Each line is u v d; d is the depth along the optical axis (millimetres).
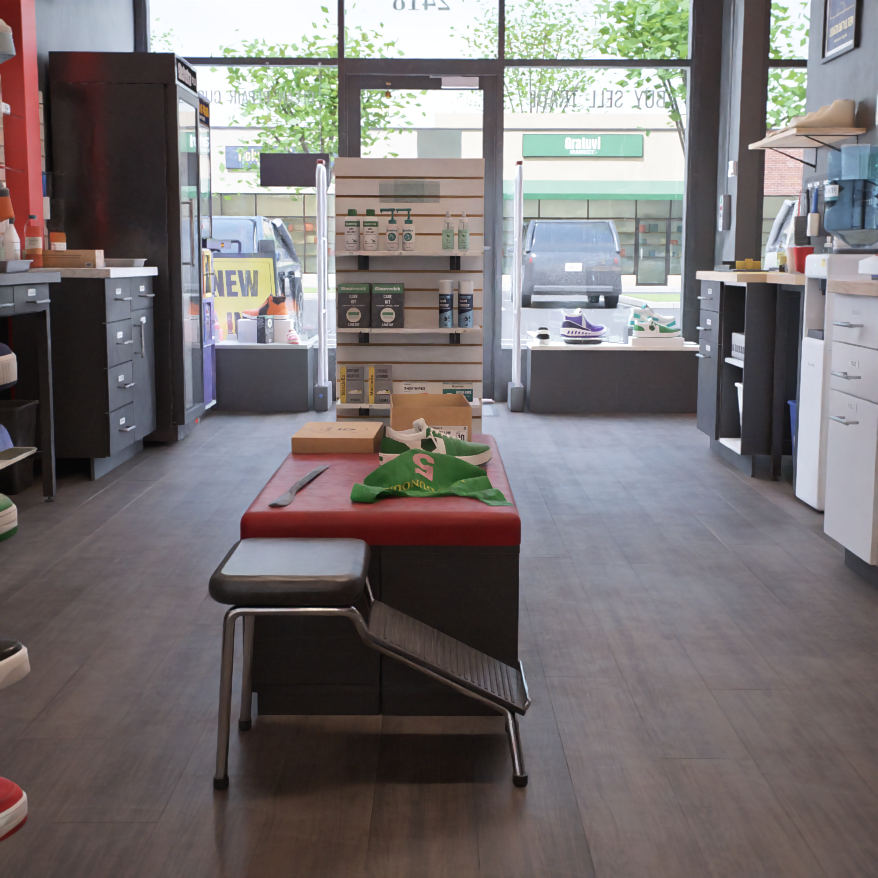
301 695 2770
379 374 5259
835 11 6075
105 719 2750
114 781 2427
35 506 5079
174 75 6425
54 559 4194
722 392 6206
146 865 2095
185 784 2413
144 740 2631
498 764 2513
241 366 8212
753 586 3887
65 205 6508
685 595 3779
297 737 2649
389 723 2730
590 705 2846
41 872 2072
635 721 2750
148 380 6388
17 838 2192
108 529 4657
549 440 6978
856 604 3693
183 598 3721
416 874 2066
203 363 7180
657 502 5217
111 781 2427
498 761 2528
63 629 3410
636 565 4144
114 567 4089
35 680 3001
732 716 2784
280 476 3159
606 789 2398
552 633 3389
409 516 2721
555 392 8239
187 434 6908
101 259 5774
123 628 3420
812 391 5041
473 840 2186
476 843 2175
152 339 6474
